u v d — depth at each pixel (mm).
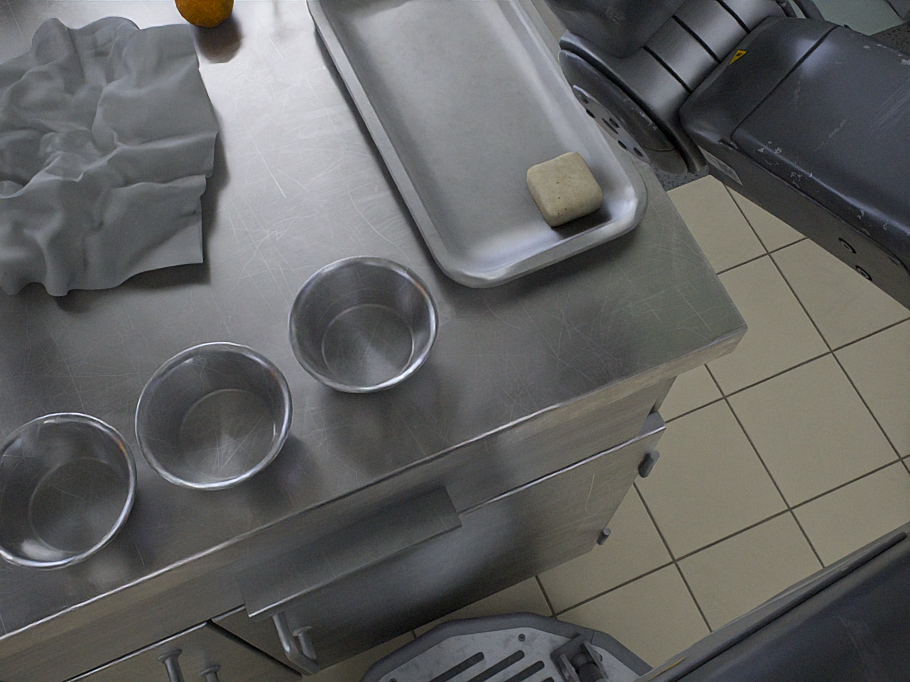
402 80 692
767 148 357
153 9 725
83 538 565
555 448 735
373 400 600
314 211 654
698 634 1410
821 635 142
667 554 1456
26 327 623
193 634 773
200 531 569
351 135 678
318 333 607
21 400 603
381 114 666
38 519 570
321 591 684
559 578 1444
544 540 1066
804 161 343
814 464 1508
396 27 711
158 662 798
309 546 682
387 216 652
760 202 415
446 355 611
